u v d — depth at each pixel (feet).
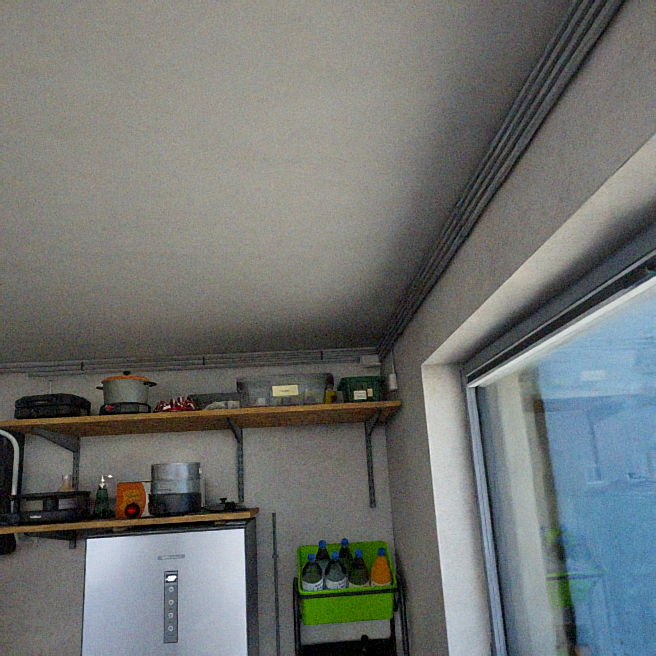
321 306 7.698
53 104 3.480
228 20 2.938
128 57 3.145
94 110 3.556
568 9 2.900
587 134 2.909
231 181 4.464
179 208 4.835
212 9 2.866
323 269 6.389
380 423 9.853
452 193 4.861
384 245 5.842
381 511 9.496
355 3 2.882
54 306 7.064
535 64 3.388
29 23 2.883
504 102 3.716
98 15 2.860
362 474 9.625
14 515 7.415
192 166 4.227
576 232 3.318
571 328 4.187
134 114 3.615
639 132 2.485
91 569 7.179
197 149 4.023
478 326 5.260
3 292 6.498
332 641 8.973
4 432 8.629
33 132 3.731
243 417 8.222
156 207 4.795
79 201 4.625
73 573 8.999
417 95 3.598
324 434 9.752
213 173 4.337
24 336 8.249
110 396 7.980
